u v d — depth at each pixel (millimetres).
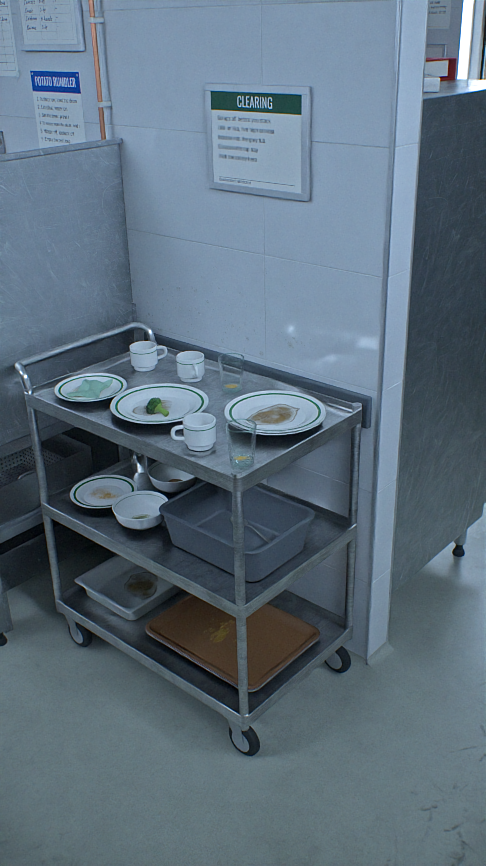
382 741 2328
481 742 2316
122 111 2471
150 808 2147
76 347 2507
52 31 2531
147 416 2221
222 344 2532
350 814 2117
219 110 2214
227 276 2422
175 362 2584
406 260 2121
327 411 2238
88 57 2487
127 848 2045
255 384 2414
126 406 2266
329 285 2193
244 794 2179
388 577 2549
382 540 2450
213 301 2494
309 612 2599
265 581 2157
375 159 1978
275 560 2175
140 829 2092
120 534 2371
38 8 2537
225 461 1997
